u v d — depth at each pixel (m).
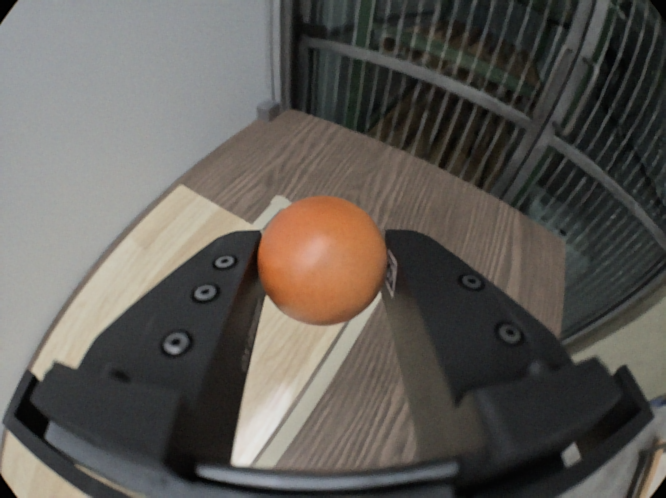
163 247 0.409
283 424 0.294
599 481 0.647
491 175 0.588
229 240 0.095
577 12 0.212
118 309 0.343
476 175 0.611
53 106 0.194
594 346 0.687
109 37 0.212
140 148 0.376
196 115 0.451
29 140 0.181
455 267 0.082
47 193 0.243
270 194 0.484
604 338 0.637
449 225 0.479
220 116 0.507
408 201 0.500
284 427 0.292
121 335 0.053
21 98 0.137
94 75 0.229
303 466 0.267
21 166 0.183
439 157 0.635
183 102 0.407
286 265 0.077
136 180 0.400
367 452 0.281
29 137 0.179
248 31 0.428
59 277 0.308
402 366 0.077
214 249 0.089
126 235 0.415
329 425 0.298
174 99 0.386
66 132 0.235
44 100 0.175
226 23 0.373
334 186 0.505
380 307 0.388
